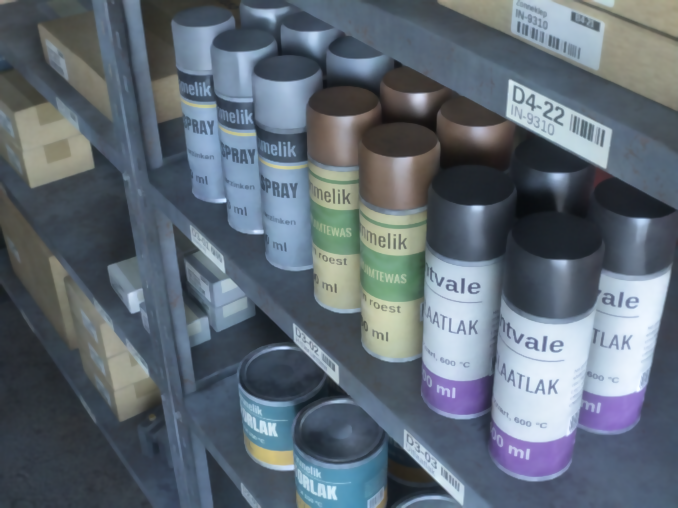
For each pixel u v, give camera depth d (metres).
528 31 0.560
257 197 1.003
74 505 1.867
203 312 1.433
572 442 0.735
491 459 0.758
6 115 1.784
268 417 1.184
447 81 0.587
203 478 1.459
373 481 1.120
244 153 0.973
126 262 1.552
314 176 0.844
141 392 1.860
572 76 0.529
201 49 0.979
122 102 1.097
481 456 0.761
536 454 0.722
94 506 1.864
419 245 0.788
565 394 0.691
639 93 0.506
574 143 0.512
